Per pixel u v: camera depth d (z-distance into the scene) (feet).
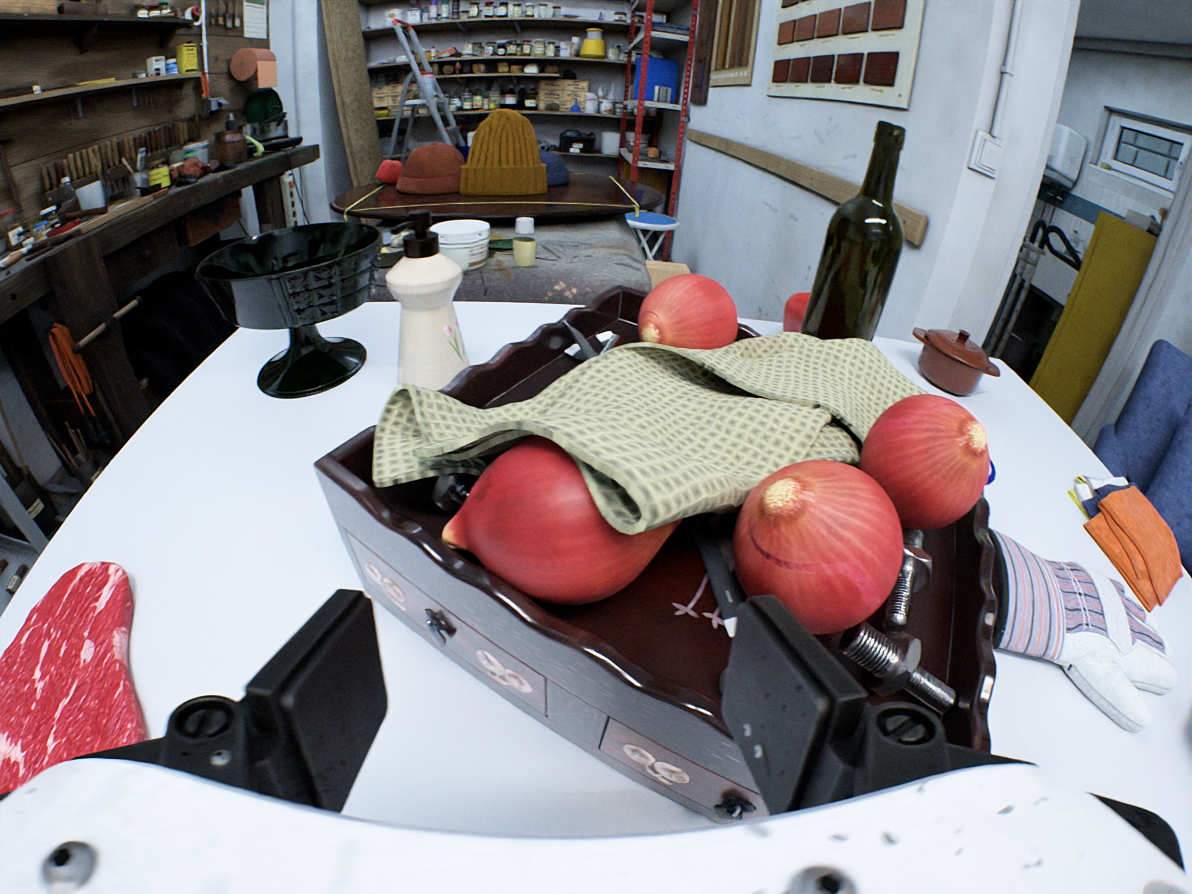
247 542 0.996
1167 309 2.592
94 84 3.049
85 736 0.493
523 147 3.507
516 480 0.557
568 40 10.923
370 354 1.705
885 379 1.028
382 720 0.293
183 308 4.786
